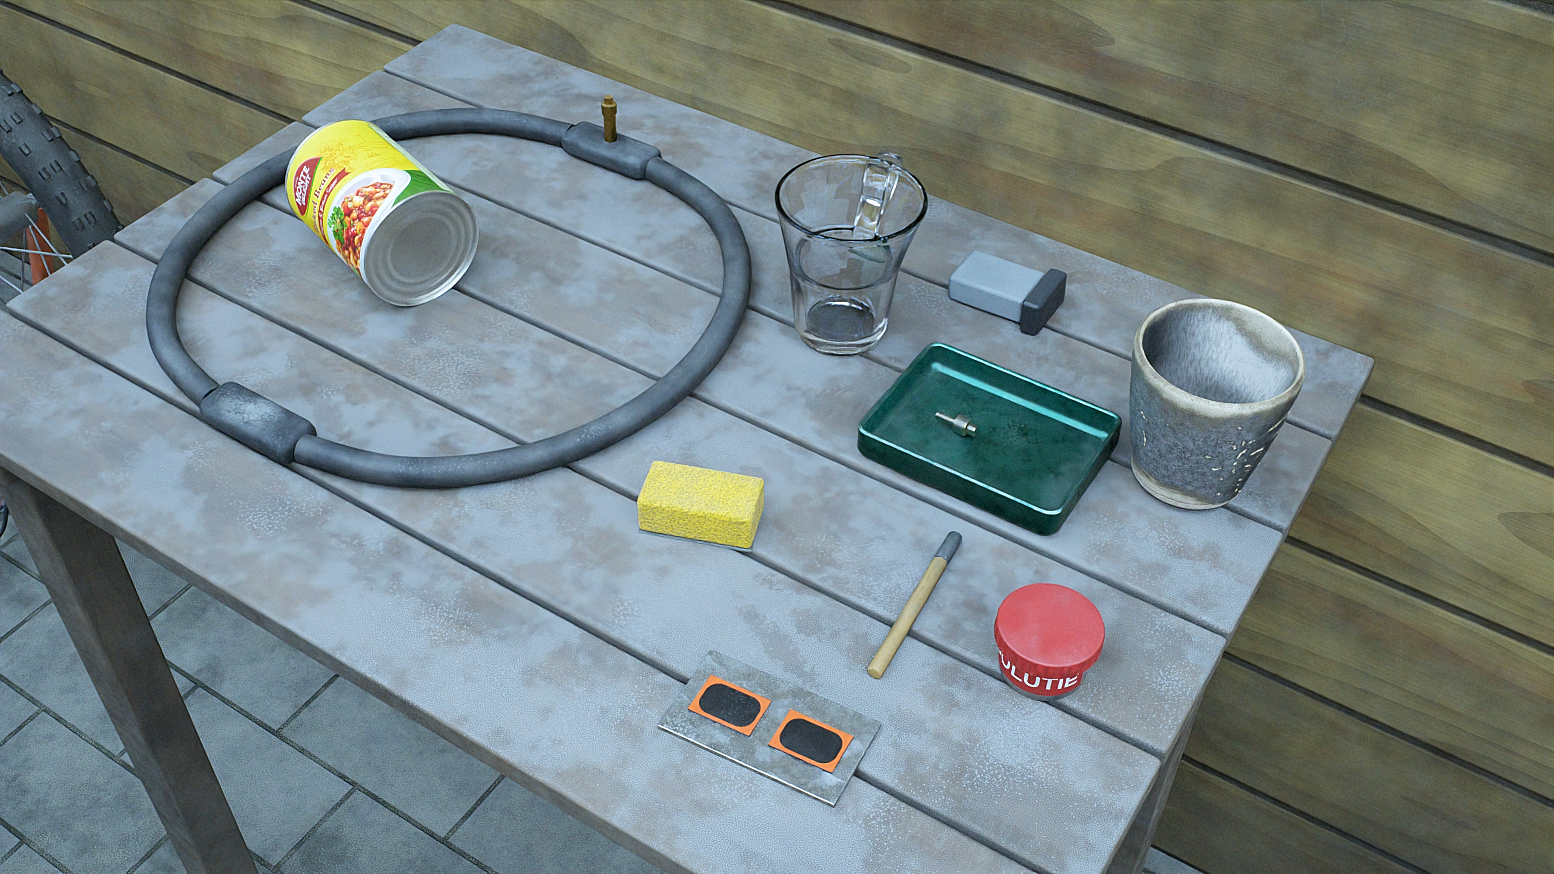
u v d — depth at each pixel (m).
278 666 1.489
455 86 1.101
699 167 1.029
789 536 0.786
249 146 1.494
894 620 0.749
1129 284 0.943
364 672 0.720
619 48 1.136
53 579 0.971
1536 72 0.780
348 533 0.783
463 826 1.363
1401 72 0.820
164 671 1.067
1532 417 0.898
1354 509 1.012
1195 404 0.734
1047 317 0.908
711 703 0.705
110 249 0.956
